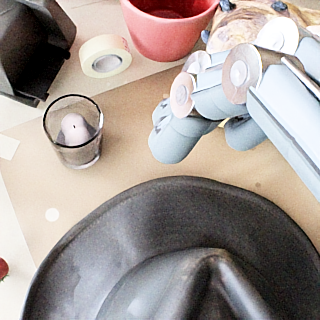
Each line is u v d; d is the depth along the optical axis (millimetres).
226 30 371
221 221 430
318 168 83
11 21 403
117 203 434
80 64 505
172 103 132
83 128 420
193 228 424
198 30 454
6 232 429
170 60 508
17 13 407
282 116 92
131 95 494
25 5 412
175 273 306
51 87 491
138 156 469
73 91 492
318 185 82
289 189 468
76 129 416
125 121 482
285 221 446
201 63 150
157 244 410
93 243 422
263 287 352
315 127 86
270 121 94
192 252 324
